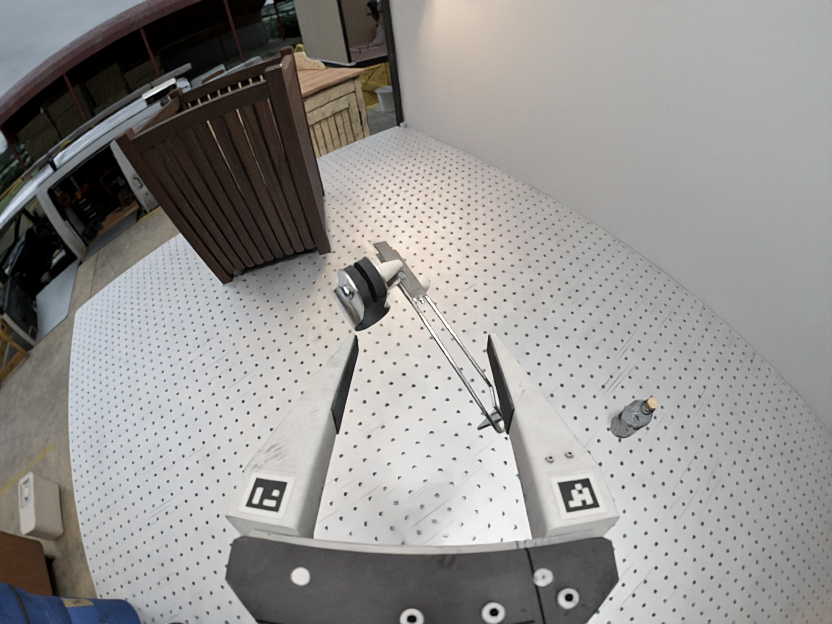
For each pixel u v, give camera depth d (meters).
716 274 0.480
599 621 0.265
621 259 0.623
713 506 0.318
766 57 0.204
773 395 0.390
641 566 0.298
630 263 0.614
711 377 0.442
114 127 2.310
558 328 0.540
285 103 0.424
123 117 2.351
